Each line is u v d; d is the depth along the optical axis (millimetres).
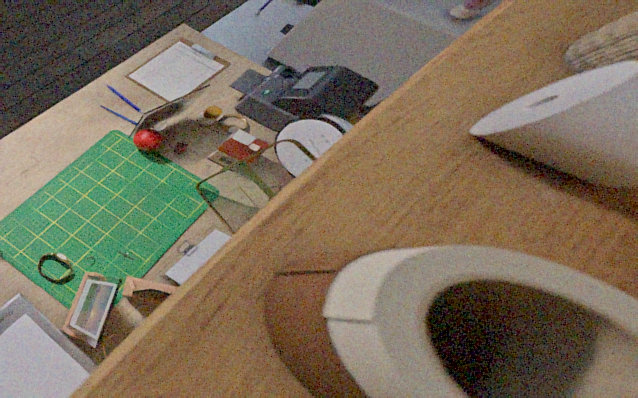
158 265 701
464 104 304
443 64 323
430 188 269
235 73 931
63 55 2104
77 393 210
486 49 331
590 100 236
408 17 811
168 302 234
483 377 202
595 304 167
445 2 826
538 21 346
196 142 833
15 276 680
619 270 248
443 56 330
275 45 1033
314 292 194
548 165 273
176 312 223
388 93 942
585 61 311
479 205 264
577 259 250
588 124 239
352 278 181
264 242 246
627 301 168
